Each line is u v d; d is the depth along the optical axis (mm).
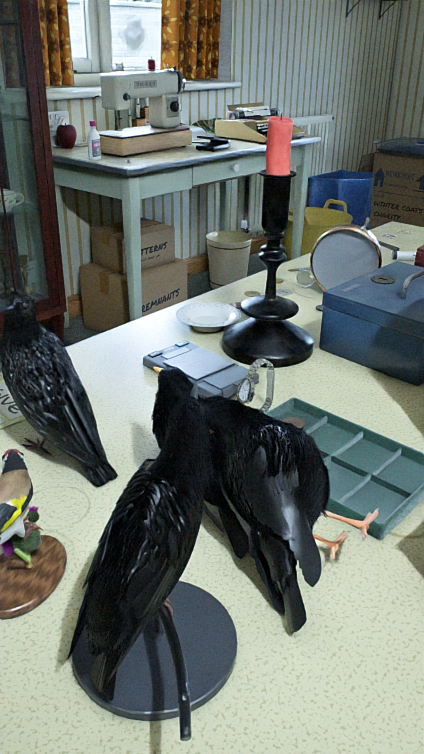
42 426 631
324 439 706
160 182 2338
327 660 460
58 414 629
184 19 2951
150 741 405
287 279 1185
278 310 868
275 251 841
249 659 460
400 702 431
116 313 2662
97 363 871
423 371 819
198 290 3264
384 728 415
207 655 453
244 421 521
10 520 478
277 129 771
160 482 402
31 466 662
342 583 526
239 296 1104
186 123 3094
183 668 378
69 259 2826
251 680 445
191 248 3413
